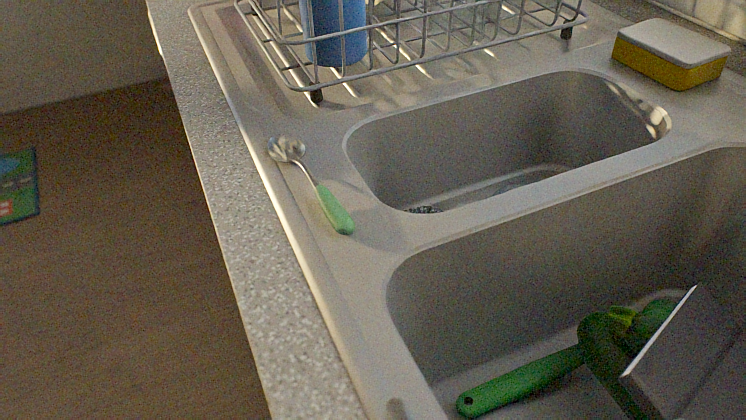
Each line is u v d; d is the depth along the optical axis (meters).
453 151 0.601
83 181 1.992
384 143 0.559
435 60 0.635
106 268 1.657
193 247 1.708
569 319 0.547
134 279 1.618
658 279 0.574
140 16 2.375
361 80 0.607
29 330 1.494
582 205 0.450
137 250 1.710
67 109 2.390
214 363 1.389
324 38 0.517
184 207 1.856
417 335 0.457
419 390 0.315
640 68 0.574
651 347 0.370
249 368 1.374
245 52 0.672
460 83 0.579
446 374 0.513
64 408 1.314
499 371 0.524
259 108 0.559
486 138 0.609
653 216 0.502
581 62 0.602
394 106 0.550
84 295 1.580
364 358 0.331
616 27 0.664
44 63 2.338
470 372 0.523
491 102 0.585
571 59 0.608
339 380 0.325
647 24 0.593
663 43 0.558
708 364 0.390
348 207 0.438
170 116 2.306
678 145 0.480
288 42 0.511
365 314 0.357
